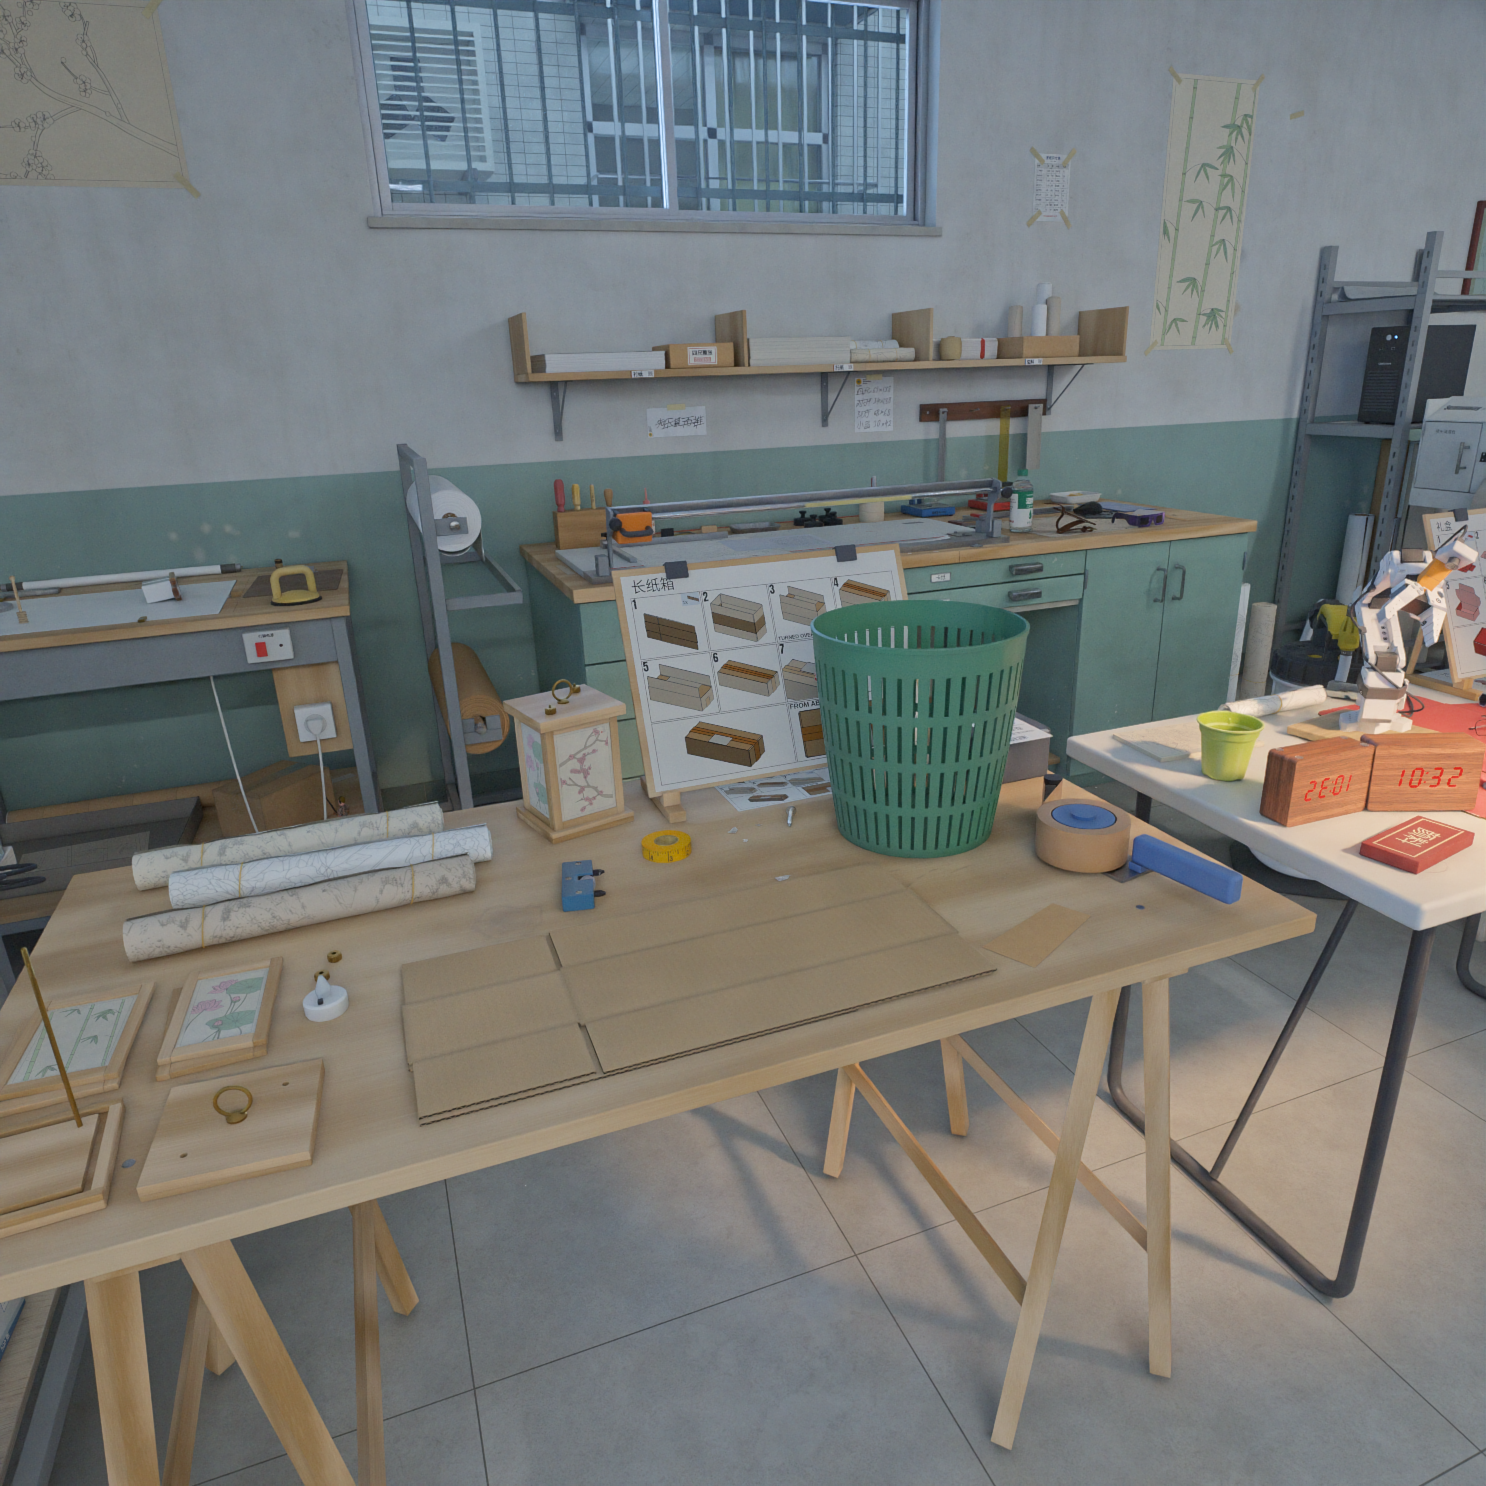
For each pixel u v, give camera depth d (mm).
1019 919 1097
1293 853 1314
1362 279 4139
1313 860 1286
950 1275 1582
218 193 2680
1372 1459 1292
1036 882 1174
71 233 2594
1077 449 3890
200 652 2345
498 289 2996
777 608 1450
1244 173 3786
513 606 3295
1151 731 1711
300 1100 832
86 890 1231
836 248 3321
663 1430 1362
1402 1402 1361
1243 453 4187
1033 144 3455
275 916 1099
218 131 2640
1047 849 1201
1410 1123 1860
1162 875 1180
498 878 1227
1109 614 3138
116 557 2850
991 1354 1452
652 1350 1476
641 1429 1364
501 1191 1778
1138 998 2258
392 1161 783
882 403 3544
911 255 3420
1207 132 3679
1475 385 4551
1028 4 3303
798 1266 1608
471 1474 1313
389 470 3039
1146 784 1555
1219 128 3691
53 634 2222
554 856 1279
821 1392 1406
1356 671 2484
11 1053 907
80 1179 754
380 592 3134
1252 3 3588
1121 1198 1717
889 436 3593
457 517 2399
